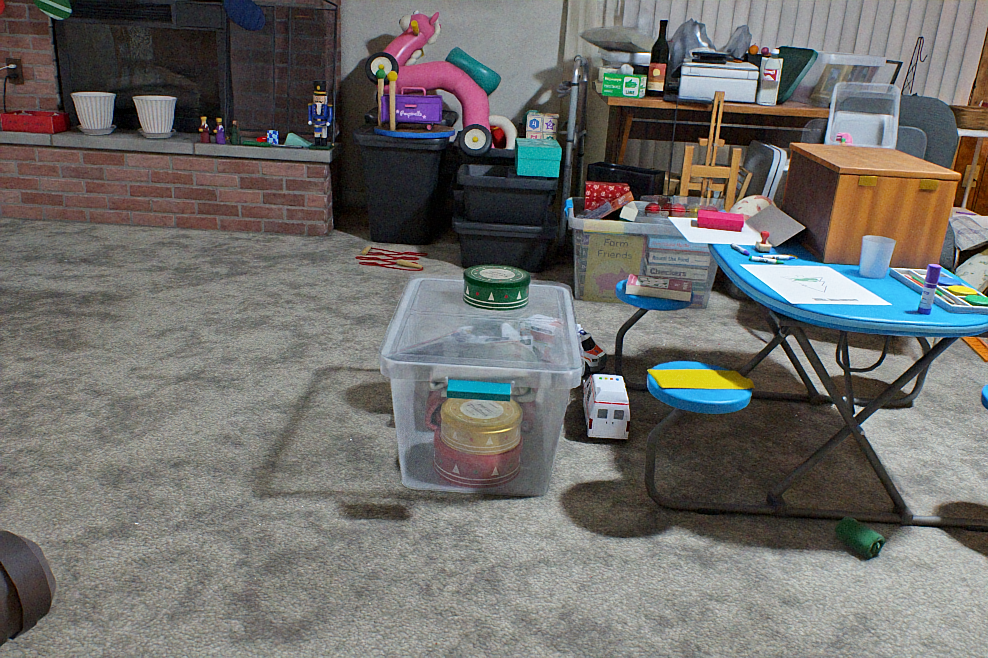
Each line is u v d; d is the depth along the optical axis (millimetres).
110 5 3969
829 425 2402
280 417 2264
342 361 2640
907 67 4242
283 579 1634
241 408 2300
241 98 4067
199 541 1733
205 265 3492
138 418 2214
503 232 3550
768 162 3604
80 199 3990
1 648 1424
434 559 1720
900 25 4176
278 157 3877
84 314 2893
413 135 3698
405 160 3799
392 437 2194
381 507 1886
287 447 2114
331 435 2185
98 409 2249
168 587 1594
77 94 3956
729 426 2362
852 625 1600
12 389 2331
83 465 1982
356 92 4451
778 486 1968
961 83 4255
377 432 2216
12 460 1986
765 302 1815
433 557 1726
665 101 3468
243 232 4012
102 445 2074
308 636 1492
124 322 2847
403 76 3974
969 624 1622
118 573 1624
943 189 1986
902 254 2041
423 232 3944
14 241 3663
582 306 3263
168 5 3949
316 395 2402
